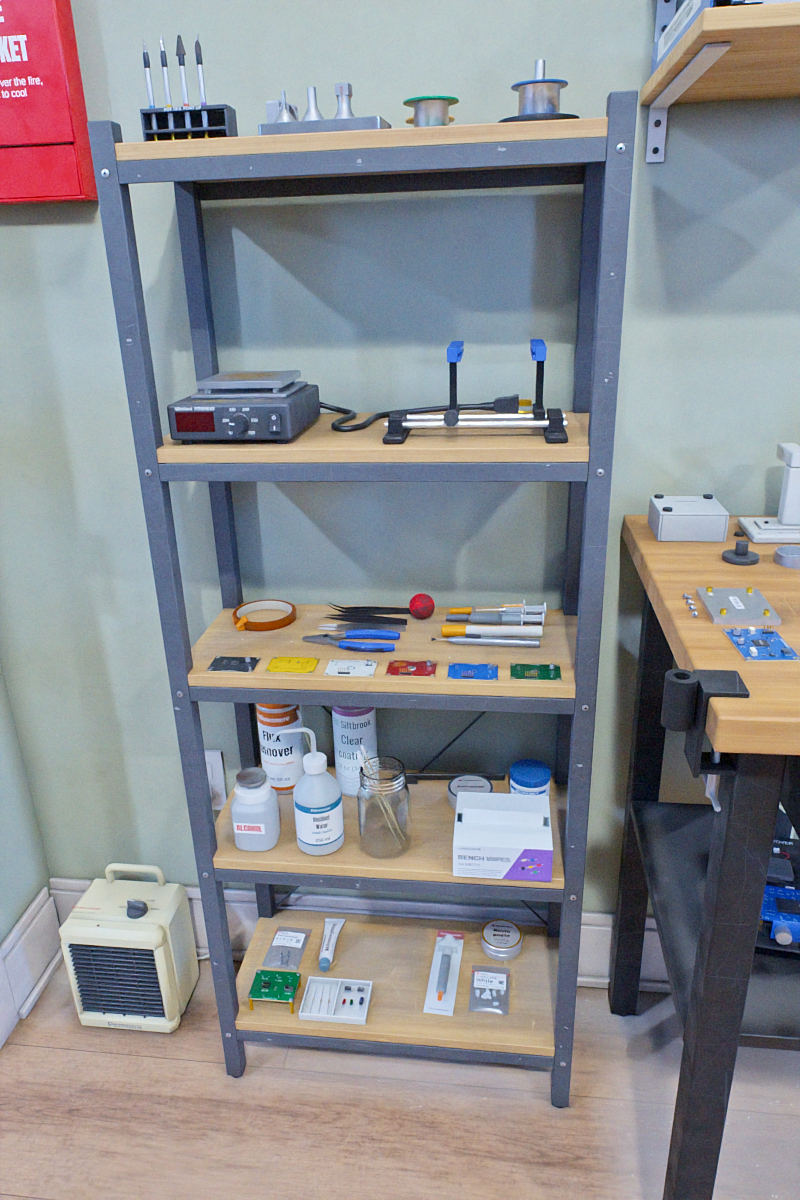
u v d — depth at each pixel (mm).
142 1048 1340
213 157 801
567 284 1039
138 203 1066
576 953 1110
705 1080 812
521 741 1291
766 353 1040
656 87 858
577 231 1015
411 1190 1122
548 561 1177
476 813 1099
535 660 1033
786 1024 847
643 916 1282
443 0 944
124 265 849
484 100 976
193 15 980
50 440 1201
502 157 771
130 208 846
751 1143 1167
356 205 1035
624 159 759
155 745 1379
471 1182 1129
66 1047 1346
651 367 1063
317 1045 1235
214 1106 1243
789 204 977
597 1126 1197
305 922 1424
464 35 954
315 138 786
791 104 940
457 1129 1199
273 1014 1250
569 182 981
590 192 962
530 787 1198
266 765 1250
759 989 889
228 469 917
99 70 1014
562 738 1235
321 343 1103
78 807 1449
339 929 1394
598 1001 1399
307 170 795
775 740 623
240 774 1135
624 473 1118
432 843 1144
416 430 979
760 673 684
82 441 1195
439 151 775
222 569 1200
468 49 959
